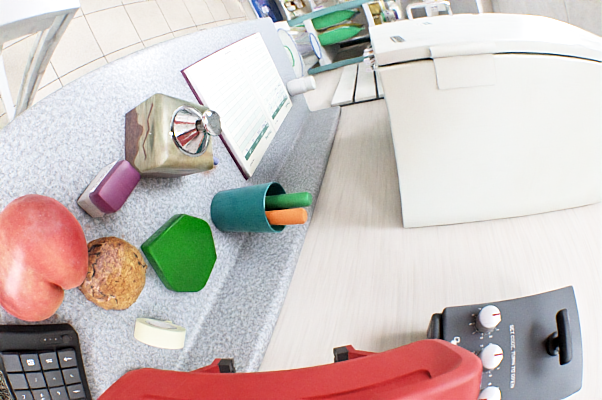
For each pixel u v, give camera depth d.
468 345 0.129
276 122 0.538
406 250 0.297
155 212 0.272
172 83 0.304
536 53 0.118
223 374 0.122
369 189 0.420
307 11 2.253
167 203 0.289
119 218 0.230
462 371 0.063
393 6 1.801
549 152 0.163
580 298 0.102
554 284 0.143
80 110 0.192
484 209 0.252
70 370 0.128
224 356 0.255
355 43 1.792
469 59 0.158
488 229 0.252
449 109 0.200
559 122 0.136
